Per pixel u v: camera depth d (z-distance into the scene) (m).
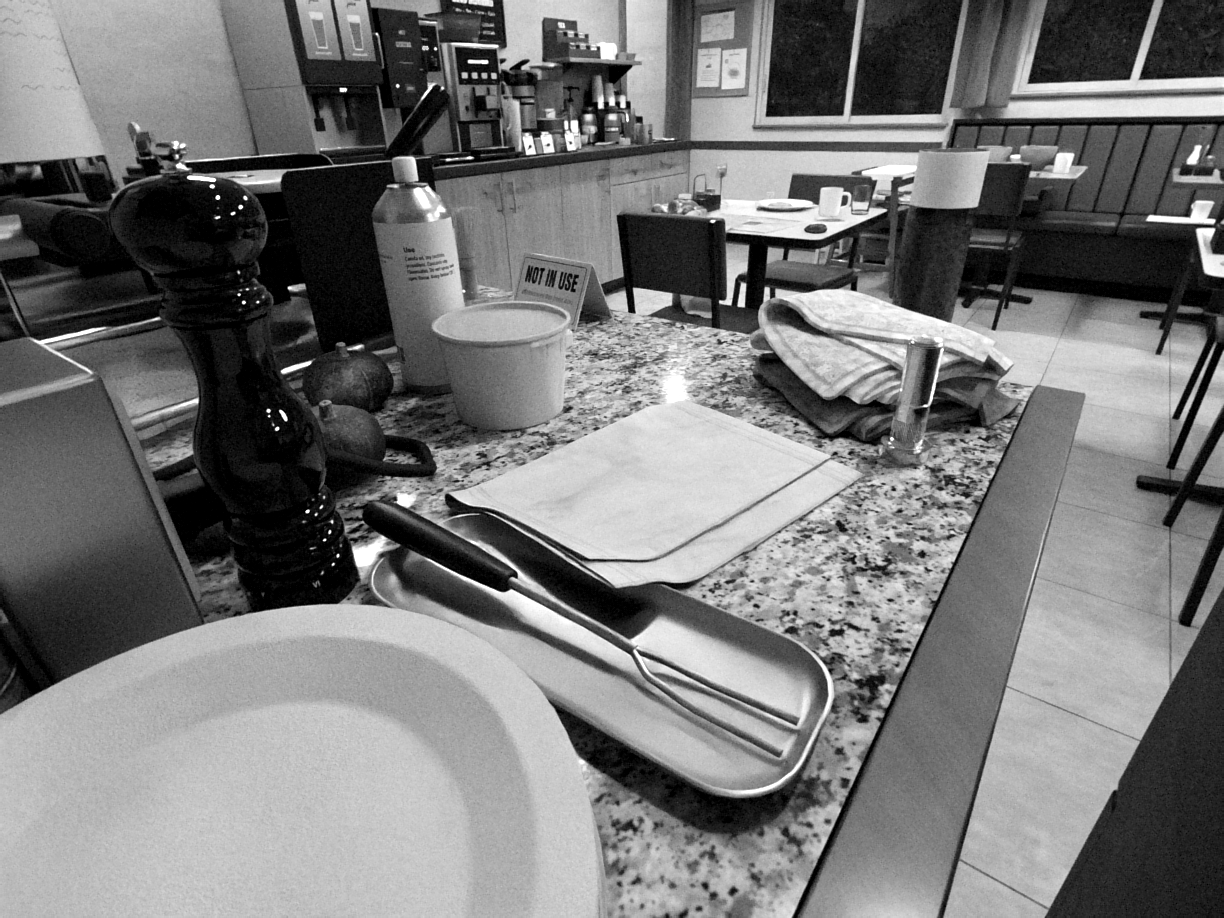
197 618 0.310
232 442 0.290
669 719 0.274
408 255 0.538
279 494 0.306
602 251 4.206
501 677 0.231
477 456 0.491
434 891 0.183
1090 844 0.336
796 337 0.555
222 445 0.290
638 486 0.437
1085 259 4.019
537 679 0.295
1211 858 0.192
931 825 0.233
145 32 2.564
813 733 0.252
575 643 0.314
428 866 0.189
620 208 4.236
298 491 0.312
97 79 2.487
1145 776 0.280
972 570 0.358
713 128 5.612
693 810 0.241
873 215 2.450
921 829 0.232
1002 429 0.507
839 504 0.420
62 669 0.270
